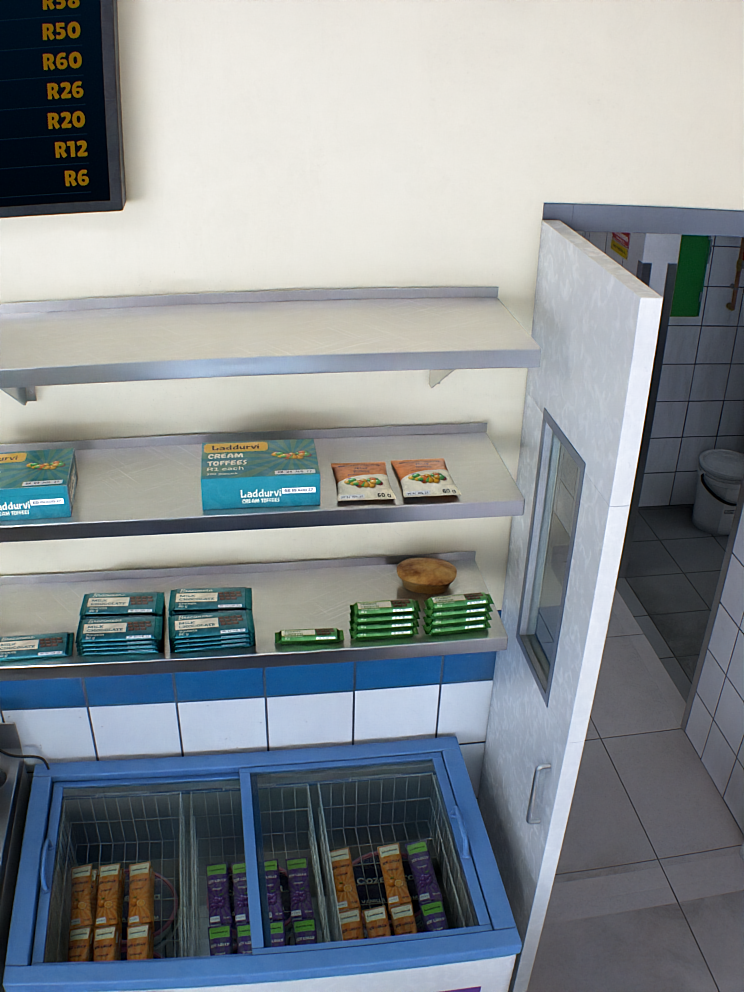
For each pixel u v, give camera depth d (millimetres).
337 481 1735
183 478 1751
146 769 2206
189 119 1583
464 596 1844
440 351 1552
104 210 1565
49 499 1602
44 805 2088
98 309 1710
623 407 1435
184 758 2244
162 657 1781
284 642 1818
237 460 1686
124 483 1731
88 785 2176
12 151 1490
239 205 1670
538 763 1940
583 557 1641
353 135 1636
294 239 1715
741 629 3137
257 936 1820
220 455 1702
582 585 1651
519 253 1785
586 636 1641
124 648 1773
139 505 1663
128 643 1769
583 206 1747
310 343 1567
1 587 1957
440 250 1762
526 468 1939
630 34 1603
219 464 1672
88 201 1552
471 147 1674
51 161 1509
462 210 1730
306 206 1688
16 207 1538
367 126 1632
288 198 1676
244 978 1740
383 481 1728
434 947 1803
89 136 1499
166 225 1668
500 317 1707
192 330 1614
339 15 1530
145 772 2202
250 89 1572
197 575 2020
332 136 1632
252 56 1545
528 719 2000
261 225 1694
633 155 1717
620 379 1439
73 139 1497
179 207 1656
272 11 1512
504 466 1822
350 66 1576
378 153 1658
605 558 1563
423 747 2300
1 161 1495
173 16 1492
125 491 1705
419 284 1790
